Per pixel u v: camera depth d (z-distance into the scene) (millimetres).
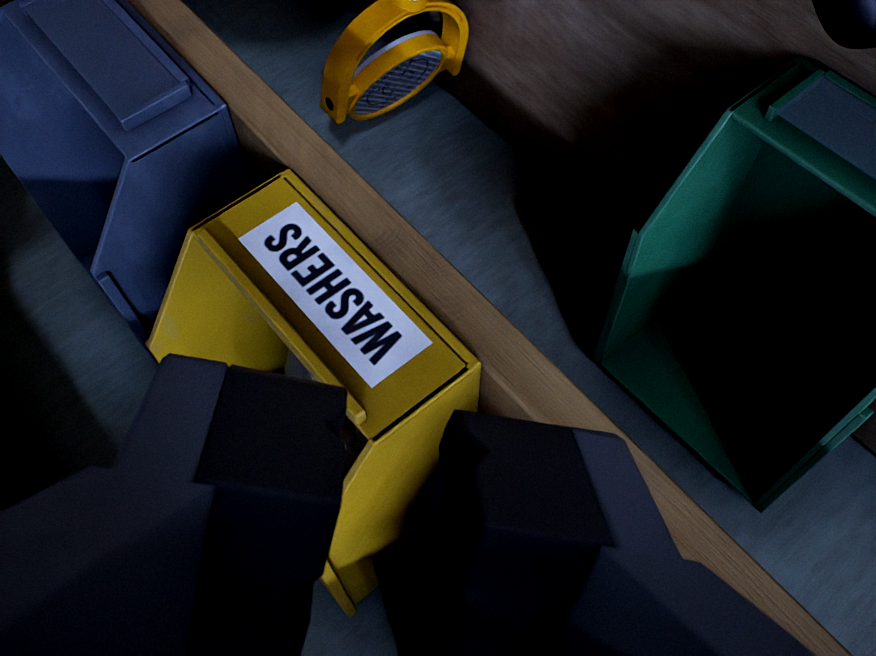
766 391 404
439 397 243
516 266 468
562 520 57
